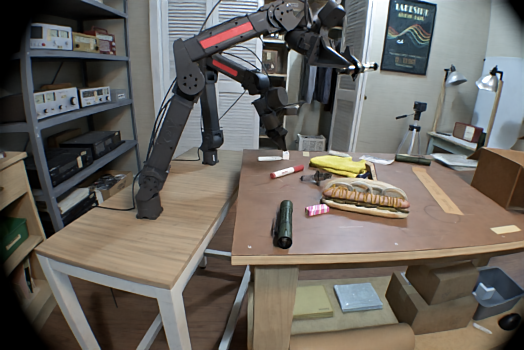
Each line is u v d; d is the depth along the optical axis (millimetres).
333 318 988
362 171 776
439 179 804
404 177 803
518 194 596
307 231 487
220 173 967
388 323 966
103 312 1164
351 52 552
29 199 1002
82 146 1653
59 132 1809
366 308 1033
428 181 778
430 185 747
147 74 2171
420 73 2357
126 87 2191
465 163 934
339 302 1064
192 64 524
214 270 1533
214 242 1793
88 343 603
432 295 859
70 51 1279
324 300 1047
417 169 872
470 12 2182
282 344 570
